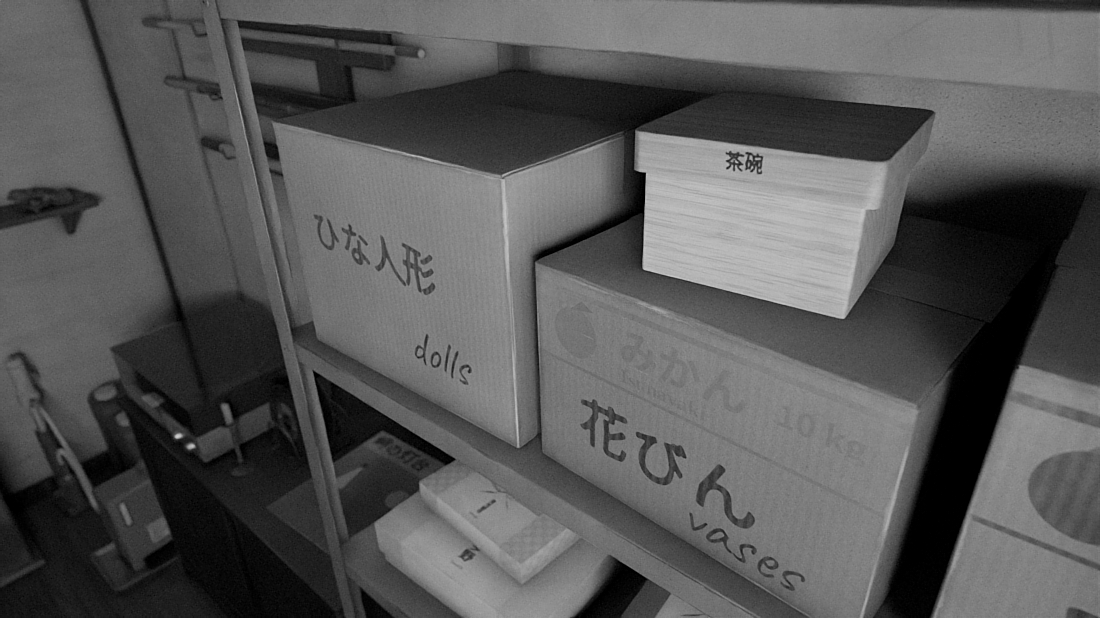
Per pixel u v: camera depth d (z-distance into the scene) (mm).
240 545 1753
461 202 630
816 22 348
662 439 575
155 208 2605
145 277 2712
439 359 751
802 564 515
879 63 336
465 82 987
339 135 721
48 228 2420
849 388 437
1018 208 757
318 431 1047
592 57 1055
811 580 514
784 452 491
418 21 541
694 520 582
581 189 672
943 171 793
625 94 882
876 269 568
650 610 823
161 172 2428
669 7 398
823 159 456
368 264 773
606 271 586
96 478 2742
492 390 707
